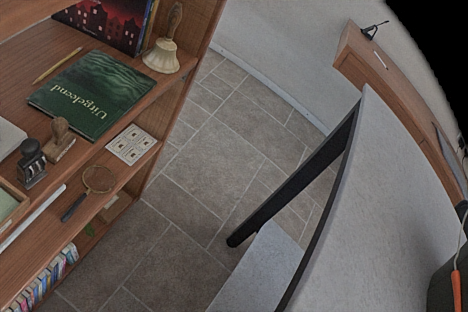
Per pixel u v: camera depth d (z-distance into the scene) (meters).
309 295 0.315
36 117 0.575
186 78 0.722
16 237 0.860
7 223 0.499
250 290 0.988
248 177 1.391
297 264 1.020
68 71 0.595
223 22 1.470
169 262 1.260
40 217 0.877
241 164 1.410
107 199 0.900
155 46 0.594
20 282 0.827
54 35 0.652
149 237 1.286
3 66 0.616
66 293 1.217
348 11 0.788
